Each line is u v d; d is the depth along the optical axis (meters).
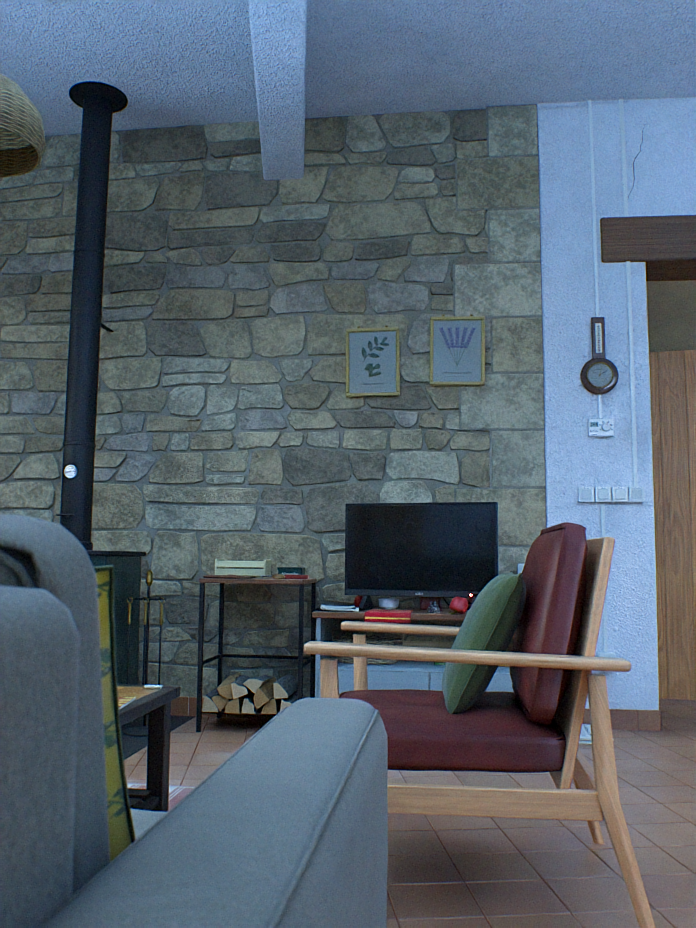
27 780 0.448
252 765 0.780
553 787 2.860
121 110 4.355
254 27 3.102
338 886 0.623
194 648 4.164
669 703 4.560
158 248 4.435
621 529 3.960
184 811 0.637
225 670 4.142
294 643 4.103
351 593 3.905
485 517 3.759
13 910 0.429
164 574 4.227
